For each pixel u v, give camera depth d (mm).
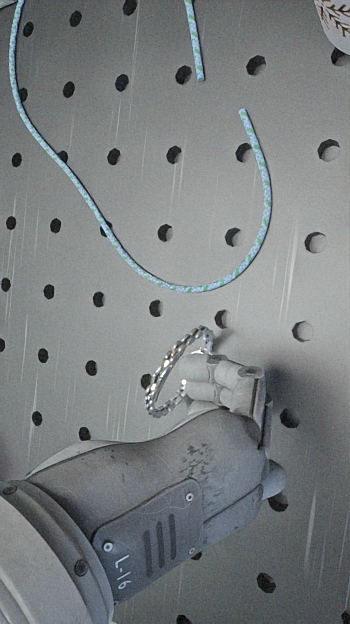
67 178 351
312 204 261
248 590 284
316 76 259
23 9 371
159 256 312
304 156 263
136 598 325
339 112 254
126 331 326
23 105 372
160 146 310
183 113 301
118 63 326
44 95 361
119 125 326
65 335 354
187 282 302
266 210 270
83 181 343
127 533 135
